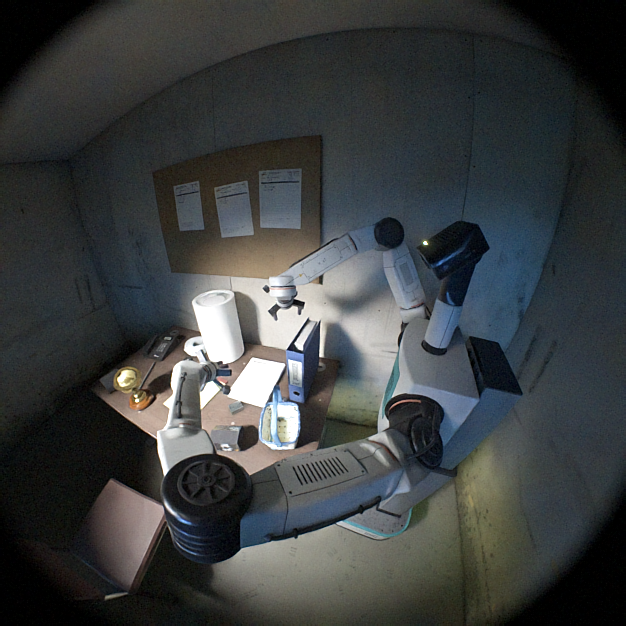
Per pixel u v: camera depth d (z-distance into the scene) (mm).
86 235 1577
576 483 302
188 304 1491
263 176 877
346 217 894
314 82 635
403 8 327
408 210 796
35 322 1199
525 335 770
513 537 430
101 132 985
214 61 635
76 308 1598
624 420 223
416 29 407
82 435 1236
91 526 479
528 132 461
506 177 585
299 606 541
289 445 692
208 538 137
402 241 618
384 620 445
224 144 869
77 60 331
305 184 847
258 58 618
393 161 720
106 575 337
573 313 493
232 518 150
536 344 685
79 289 1609
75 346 1606
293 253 1023
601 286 370
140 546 481
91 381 1782
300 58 589
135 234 1340
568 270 522
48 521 584
